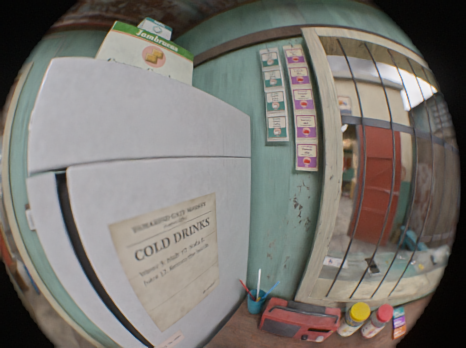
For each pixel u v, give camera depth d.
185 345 0.255
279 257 0.526
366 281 0.347
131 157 0.174
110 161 0.151
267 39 0.377
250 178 0.513
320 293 0.385
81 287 0.094
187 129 0.256
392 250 1.224
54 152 0.080
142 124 0.180
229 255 0.432
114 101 0.136
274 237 0.529
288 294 0.516
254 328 0.341
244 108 0.516
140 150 0.185
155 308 0.197
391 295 0.169
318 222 0.378
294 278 0.496
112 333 0.102
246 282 0.637
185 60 0.290
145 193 0.198
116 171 0.157
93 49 0.298
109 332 0.099
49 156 0.074
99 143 0.132
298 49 0.322
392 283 0.220
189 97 0.248
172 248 0.243
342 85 1.809
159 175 0.217
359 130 1.829
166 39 0.220
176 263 0.251
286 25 0.321
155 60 0.221
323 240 0.353
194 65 0.588
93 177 0.130
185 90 0.236
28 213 0.174
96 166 0.133
